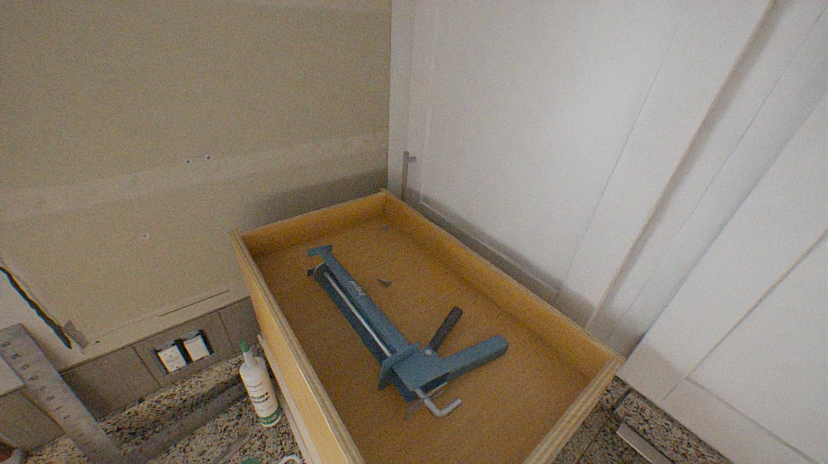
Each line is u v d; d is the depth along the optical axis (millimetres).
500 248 590
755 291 321
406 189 721
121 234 543
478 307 513
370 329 422
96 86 443
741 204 326
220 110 548
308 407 412
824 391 309
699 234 361
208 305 708
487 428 361
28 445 604
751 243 313
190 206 590
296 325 461
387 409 371
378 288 534
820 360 305
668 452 764
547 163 465
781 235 295
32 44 392
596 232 431
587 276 461
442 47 554
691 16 298
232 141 582
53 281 516
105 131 470
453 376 387
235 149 591
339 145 722
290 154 661
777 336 324
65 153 455
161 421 751
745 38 276
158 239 582
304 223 603
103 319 588
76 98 436
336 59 628
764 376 342
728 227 322
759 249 309
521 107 470
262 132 607
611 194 401
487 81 503
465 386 401
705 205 349
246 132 589
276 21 537
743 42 277
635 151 366
